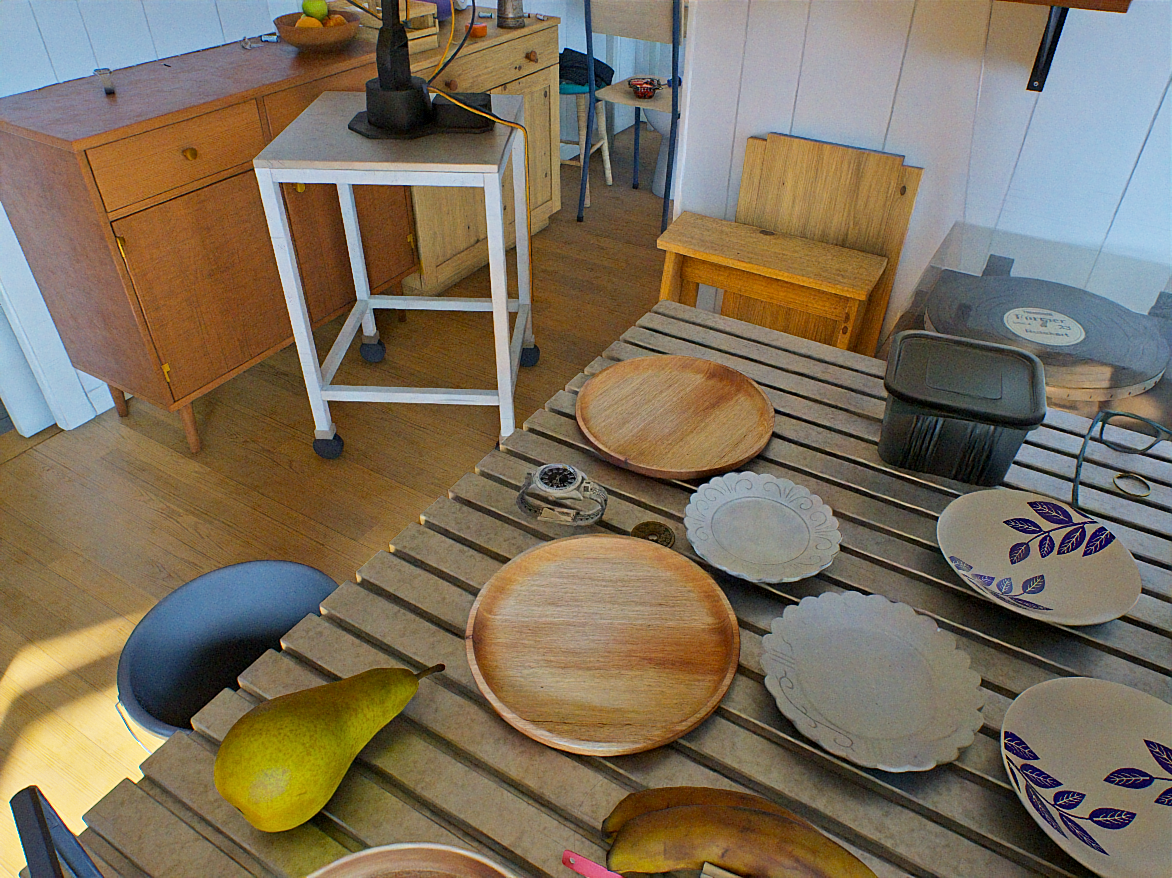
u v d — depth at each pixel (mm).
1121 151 1195
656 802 497
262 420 2157
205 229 1828
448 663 610
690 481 775
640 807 497
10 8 1716
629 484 771
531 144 2813
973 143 1272
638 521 731
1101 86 1168
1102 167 1217
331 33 1988
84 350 1970
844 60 1324
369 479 1974
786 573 651
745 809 460
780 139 1422
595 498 702
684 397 872
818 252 1437
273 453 2049
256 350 2060
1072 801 518
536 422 846
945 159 1322
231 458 2032
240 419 2160
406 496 1926
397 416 2175
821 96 1371
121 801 525
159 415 2171
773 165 1448
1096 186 1234
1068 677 568
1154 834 503
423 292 2643
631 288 2752
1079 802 518
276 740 477
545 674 595
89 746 1415
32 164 1645
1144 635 635
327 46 2017
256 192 1911
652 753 554
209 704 581
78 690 1503
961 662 586
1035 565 681
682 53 3905
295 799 478
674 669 600
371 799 527
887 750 536
